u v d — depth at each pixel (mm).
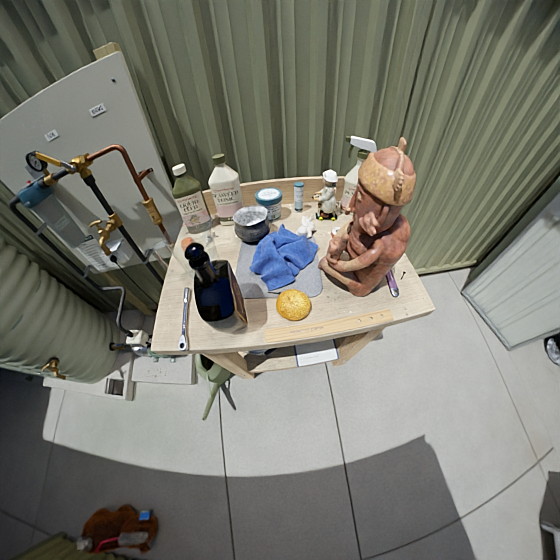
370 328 412
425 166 675
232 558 453
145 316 1389
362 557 429
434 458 689
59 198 472
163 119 448
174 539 486
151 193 602
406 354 1125
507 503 411
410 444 774
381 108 497
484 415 758
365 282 399
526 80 288
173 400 1012
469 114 453
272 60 367
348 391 1033
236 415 976
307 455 821
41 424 739
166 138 498
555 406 620
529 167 605
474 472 573
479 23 201
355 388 1039
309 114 529
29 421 727
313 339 404
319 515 597
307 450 839
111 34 211
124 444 789
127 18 190
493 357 980
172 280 502
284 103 488
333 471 749
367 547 458
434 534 431
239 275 496
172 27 244
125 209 621
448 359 1050
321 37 304
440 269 1461
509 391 798
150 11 200
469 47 260
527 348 939
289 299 410
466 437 711
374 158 250
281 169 709
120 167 481
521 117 395
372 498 622
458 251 1315
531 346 939
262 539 523
